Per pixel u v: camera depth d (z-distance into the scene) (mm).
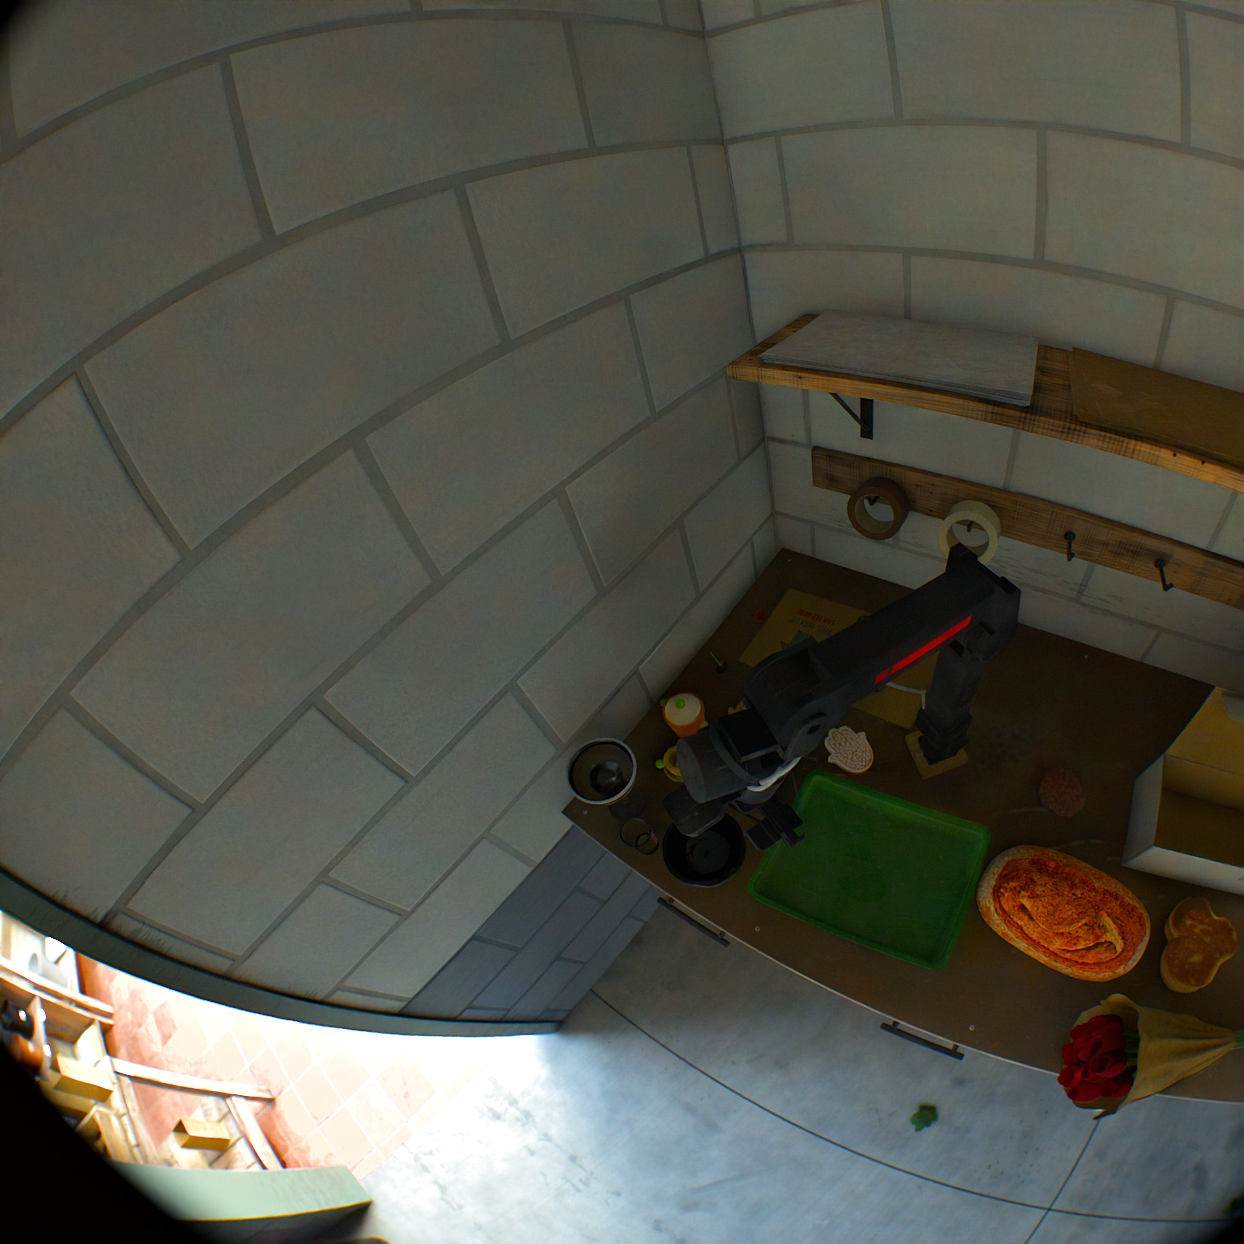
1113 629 780
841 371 591
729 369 670
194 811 287
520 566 620
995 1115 587
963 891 547
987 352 566
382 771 493
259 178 242
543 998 907
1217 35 184
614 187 556
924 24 405
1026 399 467
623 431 710
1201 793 512
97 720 204
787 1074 843
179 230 203
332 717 432
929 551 973
